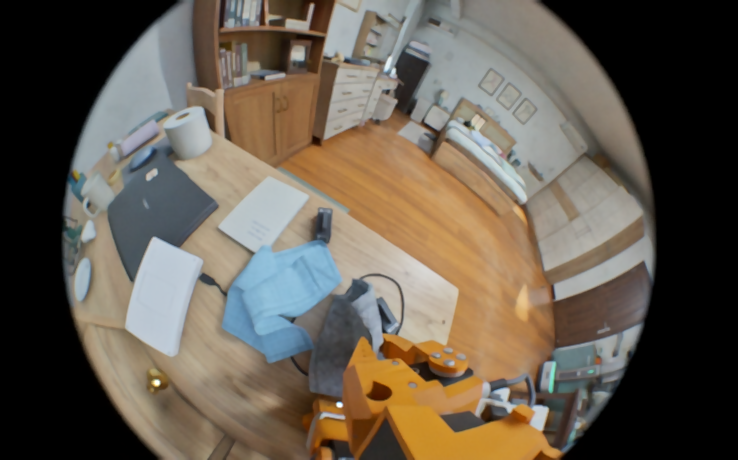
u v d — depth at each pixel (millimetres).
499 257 1686
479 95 2290
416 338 242
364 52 1309
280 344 180
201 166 269
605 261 945
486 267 1505
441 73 2345
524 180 2928
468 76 2111
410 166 1931
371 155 1781
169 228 176
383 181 1600
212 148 301
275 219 261
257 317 144
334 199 1300
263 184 286
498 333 1150
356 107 1565
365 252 293
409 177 1791
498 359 1014
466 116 2673
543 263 2071
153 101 284
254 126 812
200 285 180
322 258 262
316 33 578
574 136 1352
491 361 990
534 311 1489
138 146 205
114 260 110
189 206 205
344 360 177
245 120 722
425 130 2981
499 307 1304
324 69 929
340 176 1452
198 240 206
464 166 2013
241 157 313
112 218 117
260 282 180
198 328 153
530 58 1024
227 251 218
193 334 145
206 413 95
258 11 261
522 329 1269
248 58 585
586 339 823
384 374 63
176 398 79
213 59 323
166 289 136
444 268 1306
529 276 1803
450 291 308
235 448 74
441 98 2674
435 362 65
